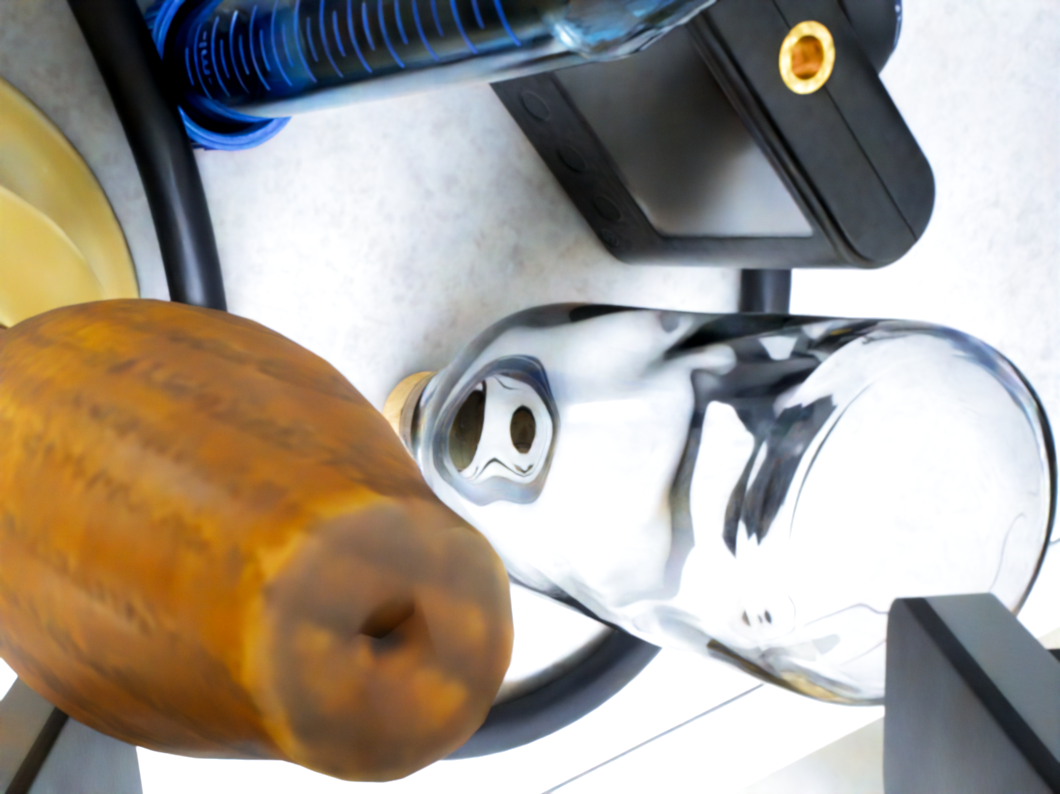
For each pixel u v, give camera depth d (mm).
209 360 77
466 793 263
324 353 235
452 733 67
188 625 67
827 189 198
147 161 206
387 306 238
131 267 216
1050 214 285
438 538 65
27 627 79
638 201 229
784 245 211
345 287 234
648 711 275
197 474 70
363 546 63
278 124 213
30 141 202
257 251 227
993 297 285
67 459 76
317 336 234
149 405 75
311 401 74
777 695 285
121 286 212
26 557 77
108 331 83
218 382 75
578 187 239
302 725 64
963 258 280
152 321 83
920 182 203
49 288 160
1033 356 291
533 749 267
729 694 281
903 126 200
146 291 222
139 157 206
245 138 211
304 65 172
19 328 94
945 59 269
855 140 198
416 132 233
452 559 65
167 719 74
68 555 74
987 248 282
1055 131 281
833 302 271
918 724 122
